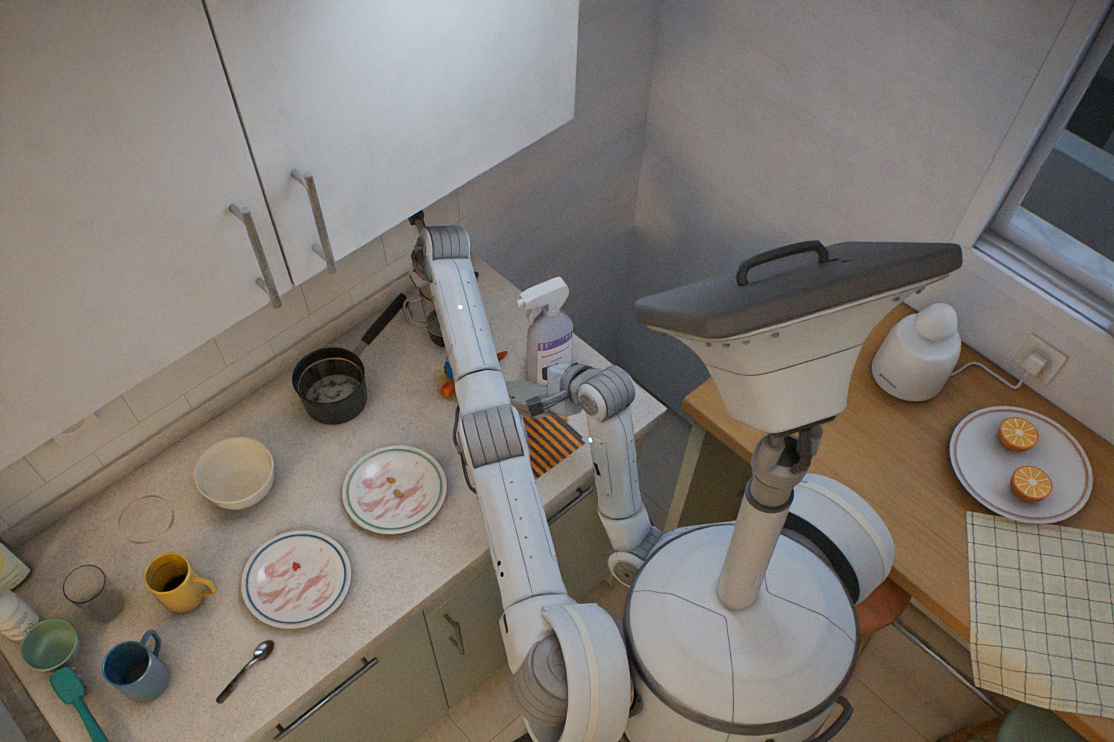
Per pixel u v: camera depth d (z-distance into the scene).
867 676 2.464
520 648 1.234
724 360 0.817
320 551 1.655
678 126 2.109
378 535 1.685
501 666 2.500
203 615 1.612
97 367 1.125
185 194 1.043
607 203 2.313
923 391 1.745
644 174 2.309
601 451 1.501
